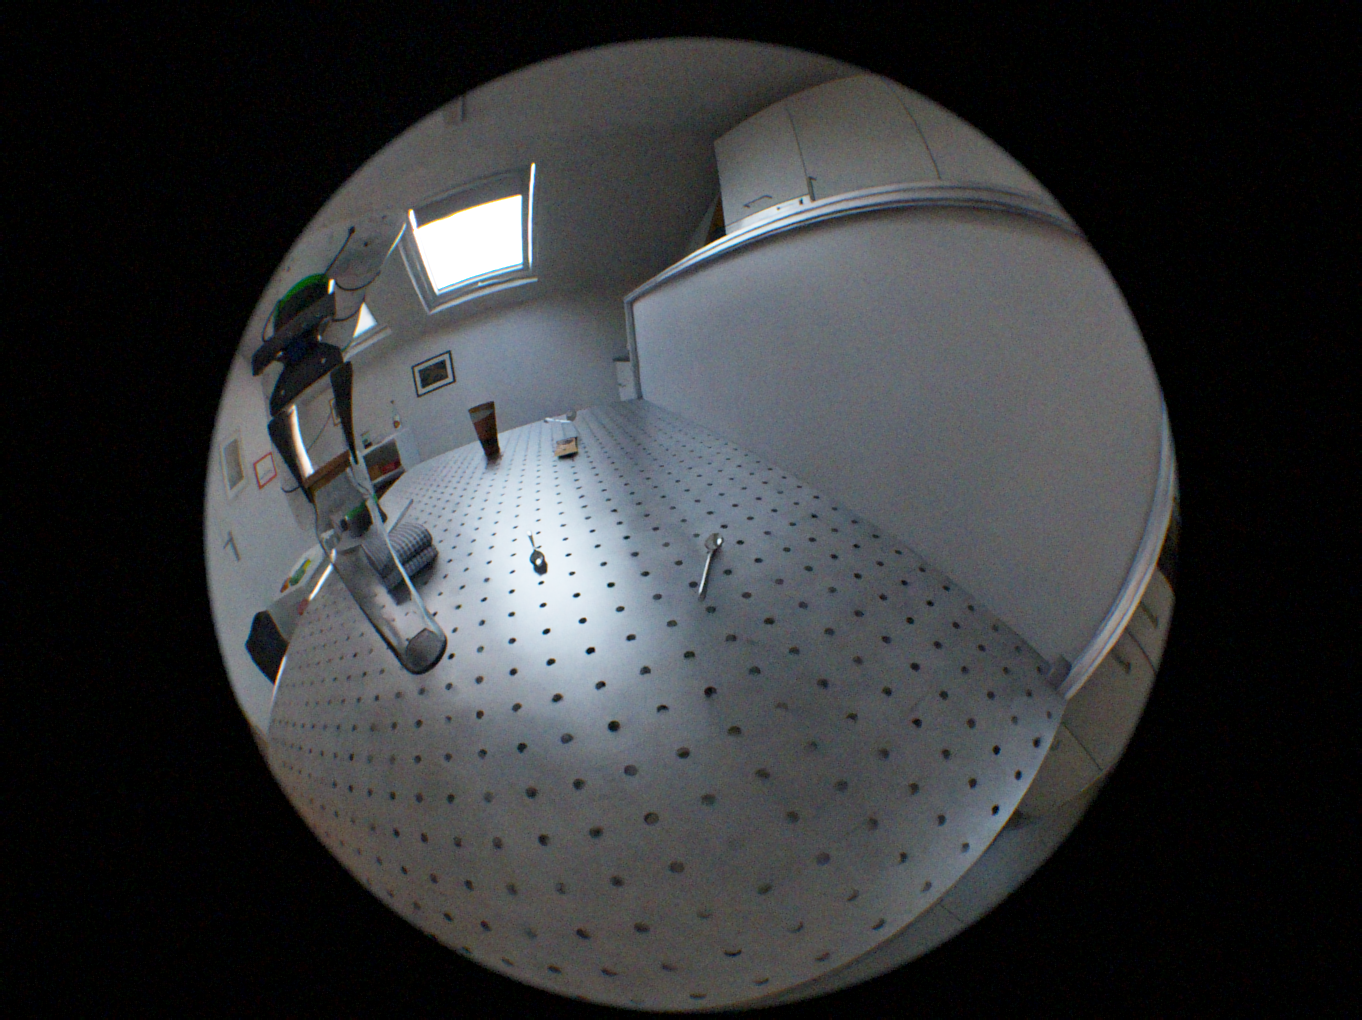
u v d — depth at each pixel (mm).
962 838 98
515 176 818
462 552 543
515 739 248
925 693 249
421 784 170
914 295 286
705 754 242
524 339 2217
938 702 235
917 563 419
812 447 613
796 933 75
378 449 1906
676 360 1089
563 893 116
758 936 80
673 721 274
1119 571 98
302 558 1003
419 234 838
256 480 560
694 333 902
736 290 639
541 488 756
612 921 95
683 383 1096
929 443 365
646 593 430
